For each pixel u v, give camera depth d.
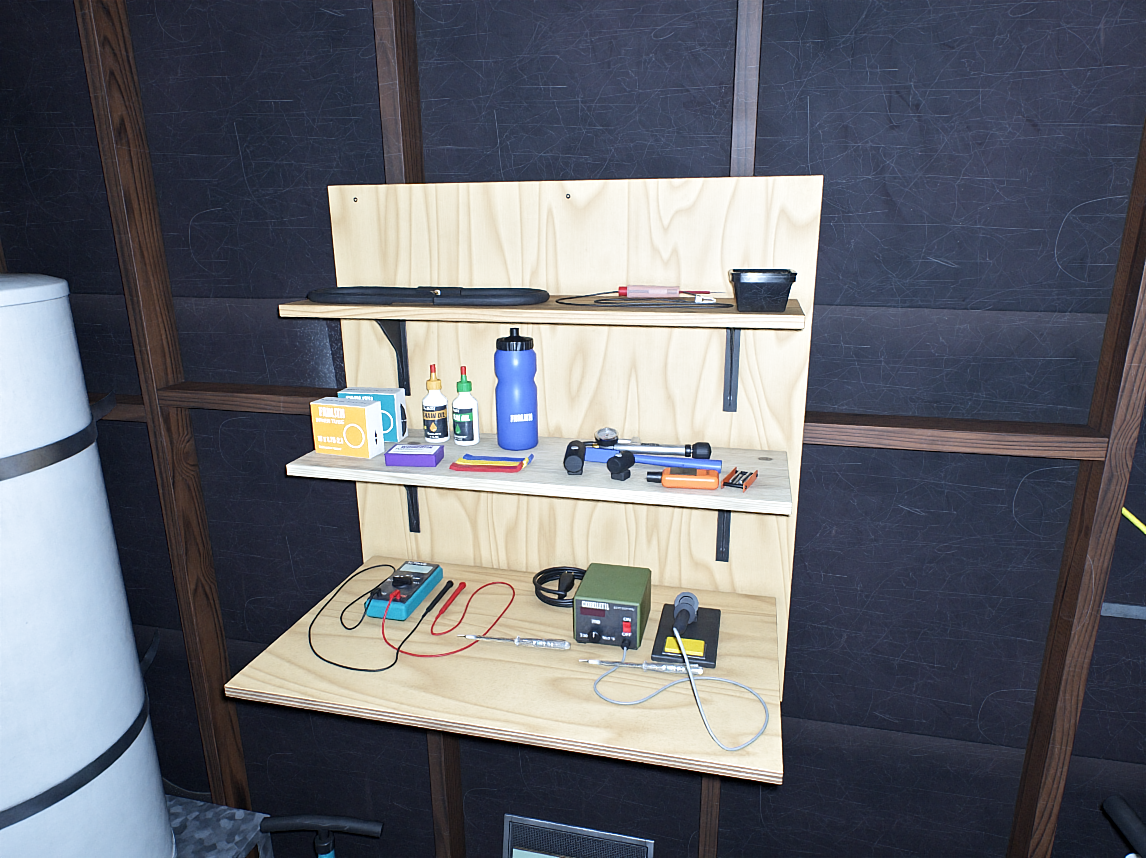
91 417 1.368
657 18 1.243
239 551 1.759
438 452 1.220
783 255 1.195
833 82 1.208
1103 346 1.213
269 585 1.765
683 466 1.114
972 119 1.176
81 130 1.555
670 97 1.271
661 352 1.284
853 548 1.408
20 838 1.247
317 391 1.548
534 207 1.269
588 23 1.270
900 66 1.180
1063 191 1.174
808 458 1.382
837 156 1.235
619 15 1.255
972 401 1.289
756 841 1.637
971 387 1.283
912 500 1.358
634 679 1.116
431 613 1.309
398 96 1.291
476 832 1.822
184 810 1.783
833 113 1.220
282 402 1.517
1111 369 1.181
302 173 1.466
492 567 1.481
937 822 1.521
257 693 1.099
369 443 1.251
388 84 1.290
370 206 1.337
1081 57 1.122
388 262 1.358
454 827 1.758
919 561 1.385
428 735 1.660
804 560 1.437
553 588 1.393
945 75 1.169
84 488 1.297
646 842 1.697
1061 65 1.130
